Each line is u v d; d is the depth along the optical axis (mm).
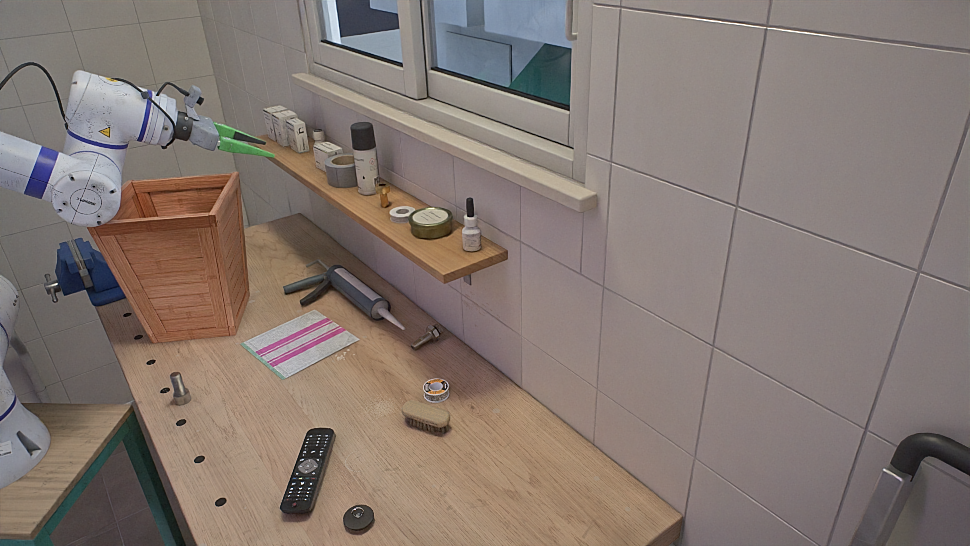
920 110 582
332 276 1633
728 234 790
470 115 1199
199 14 2285
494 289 1273
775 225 735
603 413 1113
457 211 1292
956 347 621
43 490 1166
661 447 1018
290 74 1780
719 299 833
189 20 2274
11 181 1068
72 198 1091
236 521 1040
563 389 1189
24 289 2283
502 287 1246
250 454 1166
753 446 865
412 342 1447
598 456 1136
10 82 2043
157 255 1355
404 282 1608
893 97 596
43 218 2236
